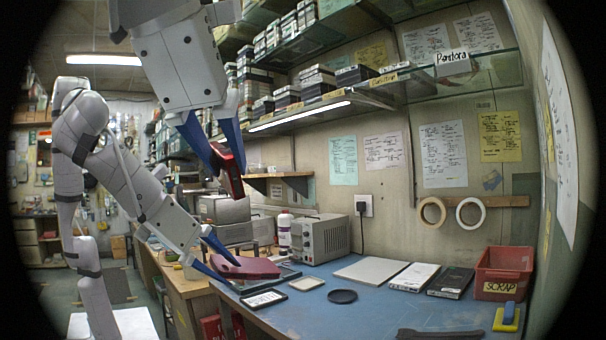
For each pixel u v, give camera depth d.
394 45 0.859
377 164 0.951
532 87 0.442
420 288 0.599
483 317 0.397
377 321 0.494
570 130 0.136
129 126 3.458
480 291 0.472
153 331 0.604
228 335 0.760
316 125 1.182
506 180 0.598
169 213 0.379
